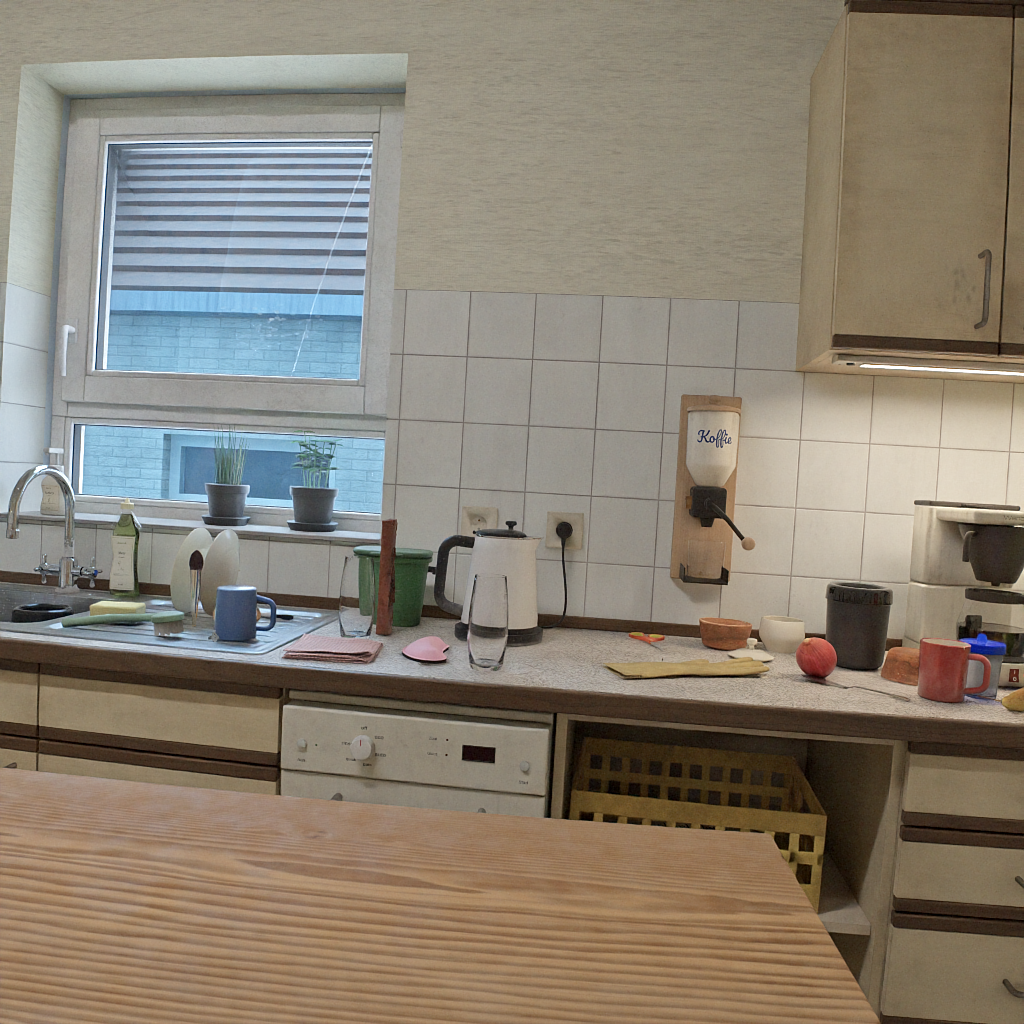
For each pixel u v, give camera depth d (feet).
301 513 6.855
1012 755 4.205
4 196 6.814
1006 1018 4.244
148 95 7.312
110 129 7.305
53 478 6.929
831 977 1.367
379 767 4.557
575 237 6.274
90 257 7.362
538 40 6.263
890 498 6.062
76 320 7.358
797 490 6.138
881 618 5.274
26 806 1.856
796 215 6.082
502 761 4.477
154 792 1.996
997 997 4.247
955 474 6.003
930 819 4.262
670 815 4.640
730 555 6.122
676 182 6.176
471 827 1.915
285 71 6.770
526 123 6.292
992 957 4.245
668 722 4.472
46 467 6.180
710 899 1.627
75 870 1.581
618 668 4.873
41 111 7.065
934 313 5.000
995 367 5.142
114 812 1.863
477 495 6.416
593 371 6.288
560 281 6.297
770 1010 1.271
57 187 7.366
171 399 7.304
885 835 4.356
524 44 6.277
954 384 5.985
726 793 5.609
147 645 4.862
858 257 5.043
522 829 1.920
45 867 1.582
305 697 4.705
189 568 5.866
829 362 5.620
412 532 6.484
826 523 6.120
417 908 1.534
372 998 1.253
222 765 4.706
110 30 6.664
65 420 7.525
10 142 6.795
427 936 1.440
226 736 4.702
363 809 1.982
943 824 4.255
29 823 1.770
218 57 6.567
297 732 4.607
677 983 1.336
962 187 4.958
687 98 6.148
